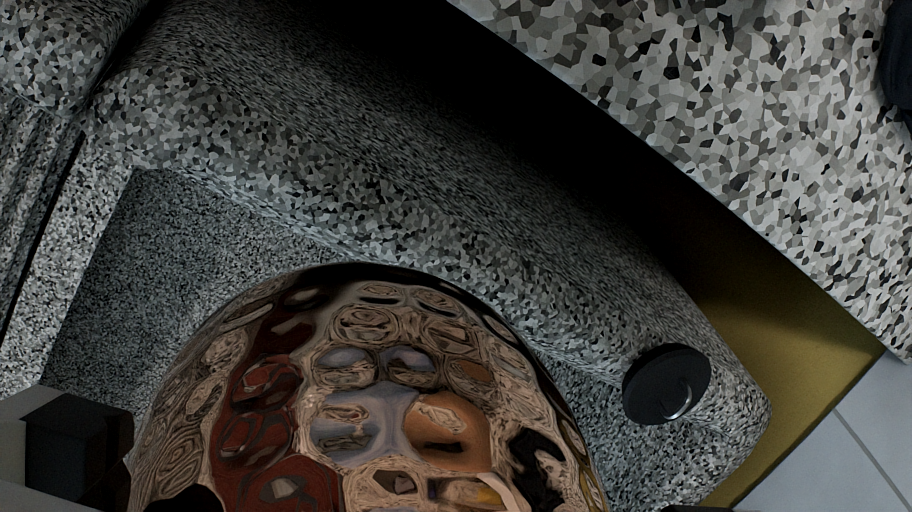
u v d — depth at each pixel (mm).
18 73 215
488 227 313
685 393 345
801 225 280
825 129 258
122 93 234
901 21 225
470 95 586
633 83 233
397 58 520
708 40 229
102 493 85
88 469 77
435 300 131
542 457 101
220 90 248
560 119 798
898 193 284
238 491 85
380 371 103
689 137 248
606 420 487
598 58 226
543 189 455
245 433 95
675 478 416
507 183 405
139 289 669
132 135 237
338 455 88
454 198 317
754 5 225
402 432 93
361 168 273
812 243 287
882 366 368
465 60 772
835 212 281
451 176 343
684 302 455
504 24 214
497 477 91
